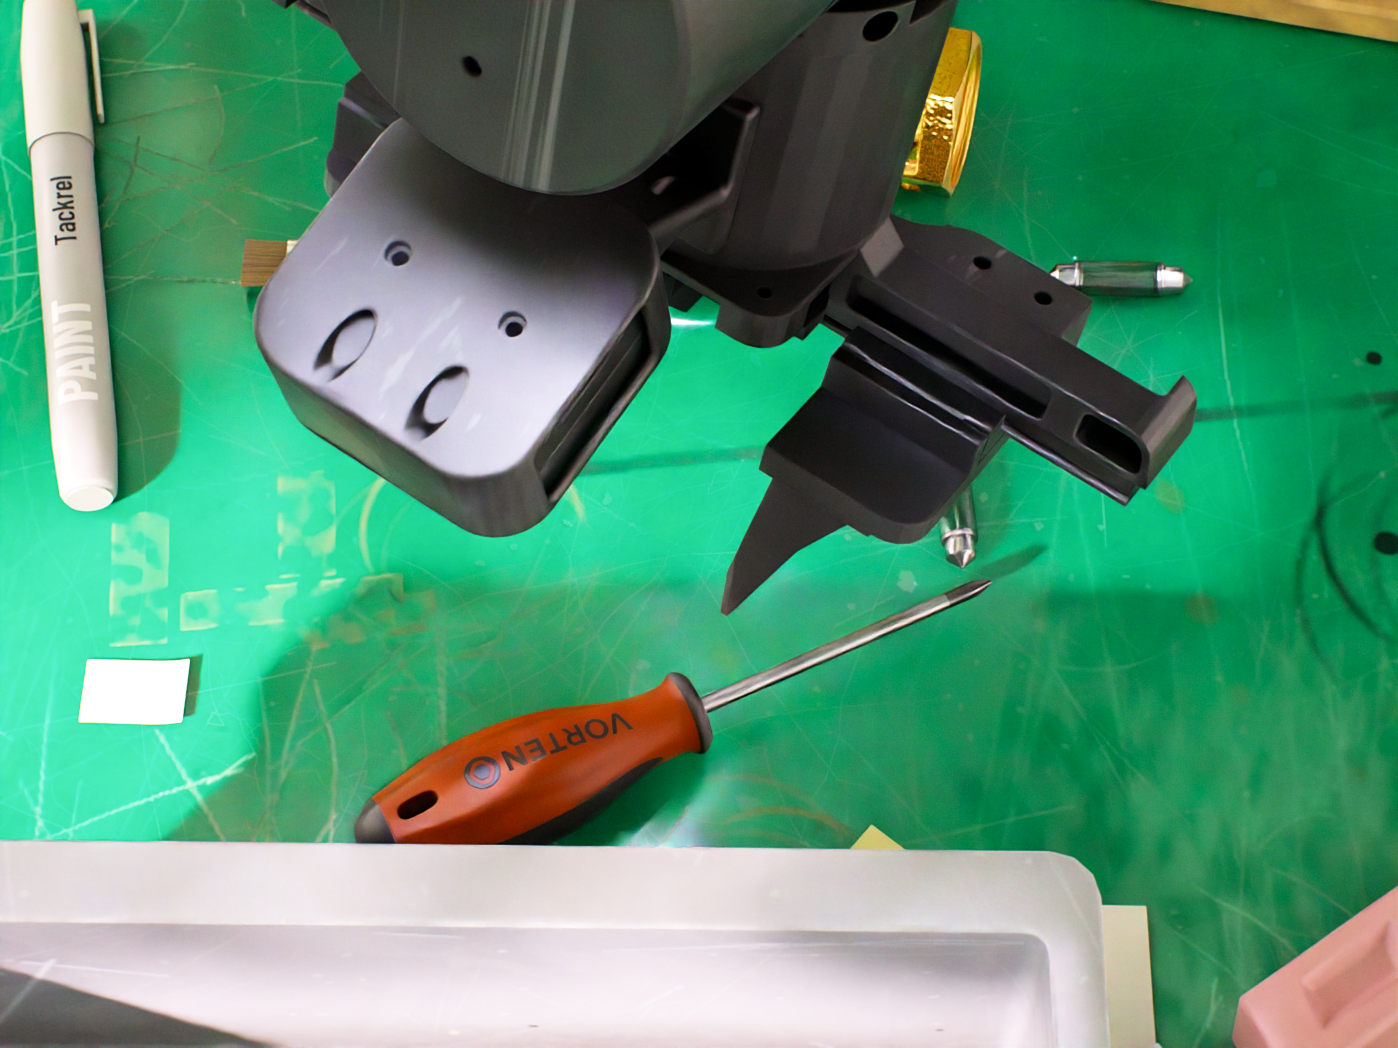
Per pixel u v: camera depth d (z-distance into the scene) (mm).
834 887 555
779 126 461
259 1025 596
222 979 575
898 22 451
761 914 552
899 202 723
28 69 723
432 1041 603
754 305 479
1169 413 489
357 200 435
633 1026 595
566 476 442
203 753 650
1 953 565
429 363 426
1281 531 679
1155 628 667
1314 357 702
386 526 678
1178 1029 621
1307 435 692
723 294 480
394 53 402
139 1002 586
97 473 669
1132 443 493
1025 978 570
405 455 424
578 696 657
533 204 433
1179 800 646
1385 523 680
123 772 647
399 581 671
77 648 662
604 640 664
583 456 443
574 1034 599
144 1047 607
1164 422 487
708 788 647
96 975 574
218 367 698
